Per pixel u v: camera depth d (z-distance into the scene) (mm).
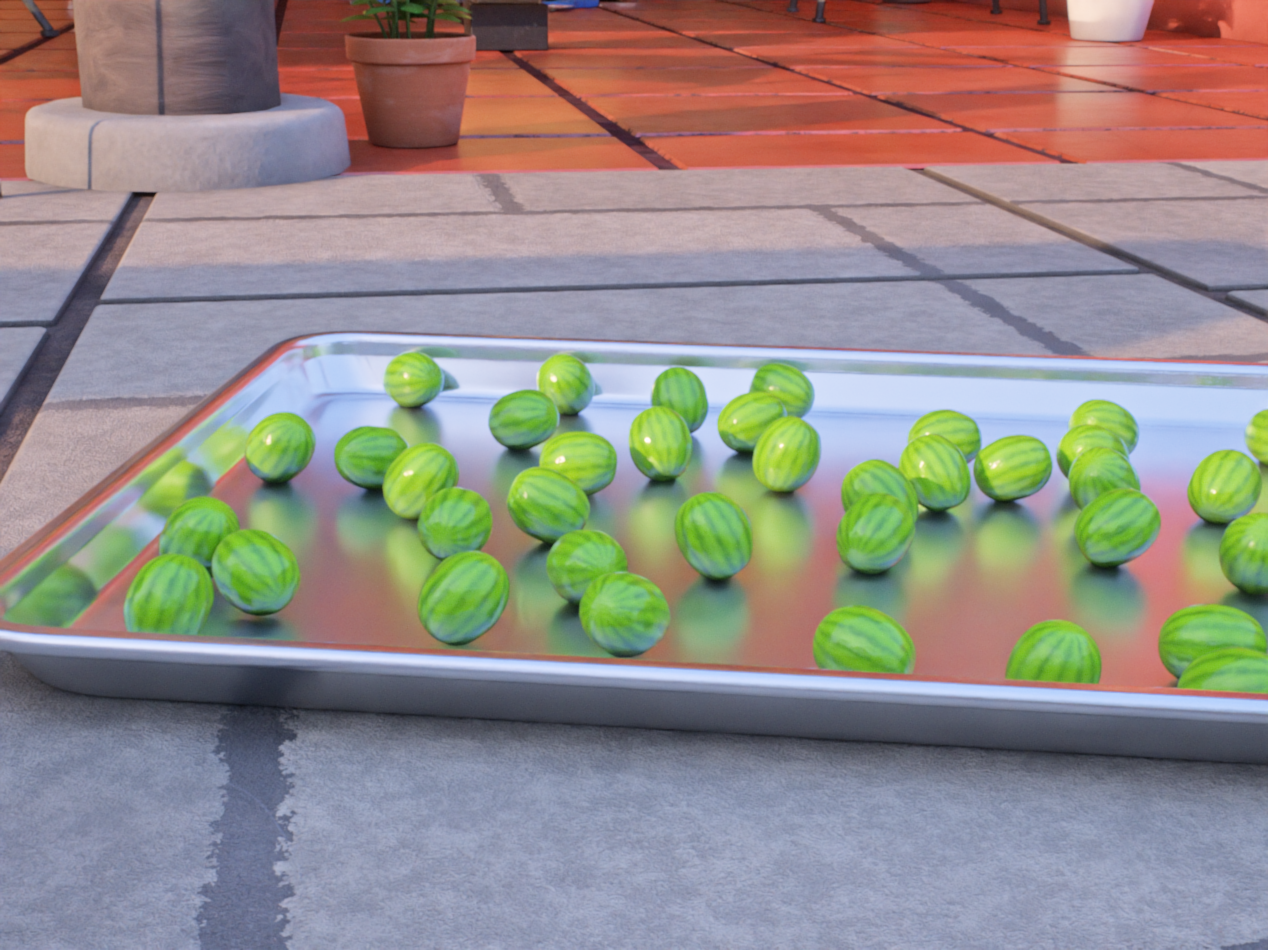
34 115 1266
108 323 833
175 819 379
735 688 397
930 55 2534
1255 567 497
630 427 606
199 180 1228
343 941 335
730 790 395
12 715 427
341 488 596
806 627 484
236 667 410
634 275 959
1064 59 2491
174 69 1241
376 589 507
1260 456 627
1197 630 439
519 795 391
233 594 475
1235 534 501
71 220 1107
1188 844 374
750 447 632
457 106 1471
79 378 735
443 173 1337
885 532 513
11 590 452
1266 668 408
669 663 401
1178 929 342
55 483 600
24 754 408
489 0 2501
